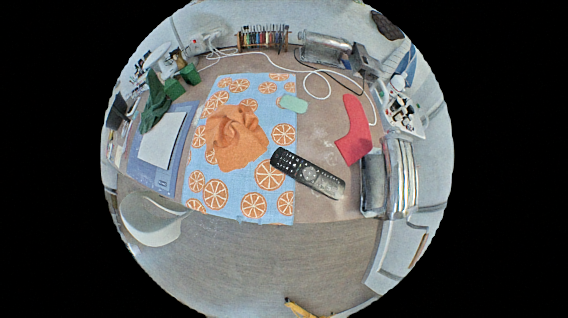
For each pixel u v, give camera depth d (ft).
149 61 0.730
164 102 1.220
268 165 0.999
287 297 2.203
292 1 0.743
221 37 1.376
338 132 1.086
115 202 2.411
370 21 0.640
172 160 1.004
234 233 2.945
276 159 0.940
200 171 0.984
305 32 1.024
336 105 1.174
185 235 2.817
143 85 1.240
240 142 0.974
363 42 1.168
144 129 1.075
